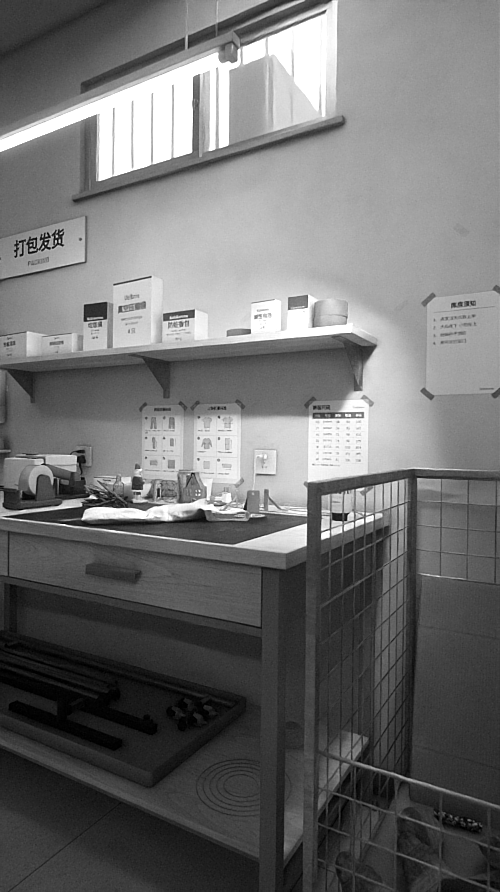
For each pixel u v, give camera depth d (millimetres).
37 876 1436
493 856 1237
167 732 1721
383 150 1787
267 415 1996
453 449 1677
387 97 1781
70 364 2336
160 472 2238
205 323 1996
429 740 1534
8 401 2713
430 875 1182
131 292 2083
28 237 2626
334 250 1870
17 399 2680
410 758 1667
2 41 2644
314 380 1905
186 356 2077
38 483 1809
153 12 2266
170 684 2006
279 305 1812
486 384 1630
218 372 2101
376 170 1799
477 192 1645
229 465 2074
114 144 2431
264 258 2004
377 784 1780
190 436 2166
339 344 1785
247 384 2038
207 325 2007
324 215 1888
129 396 2323
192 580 1280
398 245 1762
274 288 1983
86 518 1434
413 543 1665
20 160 2675
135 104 2371
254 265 2025
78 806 1712
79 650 2465
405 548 1748
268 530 1398
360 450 1821
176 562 1303
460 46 1671
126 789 1446
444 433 1690
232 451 2068
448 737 1513
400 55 1761
